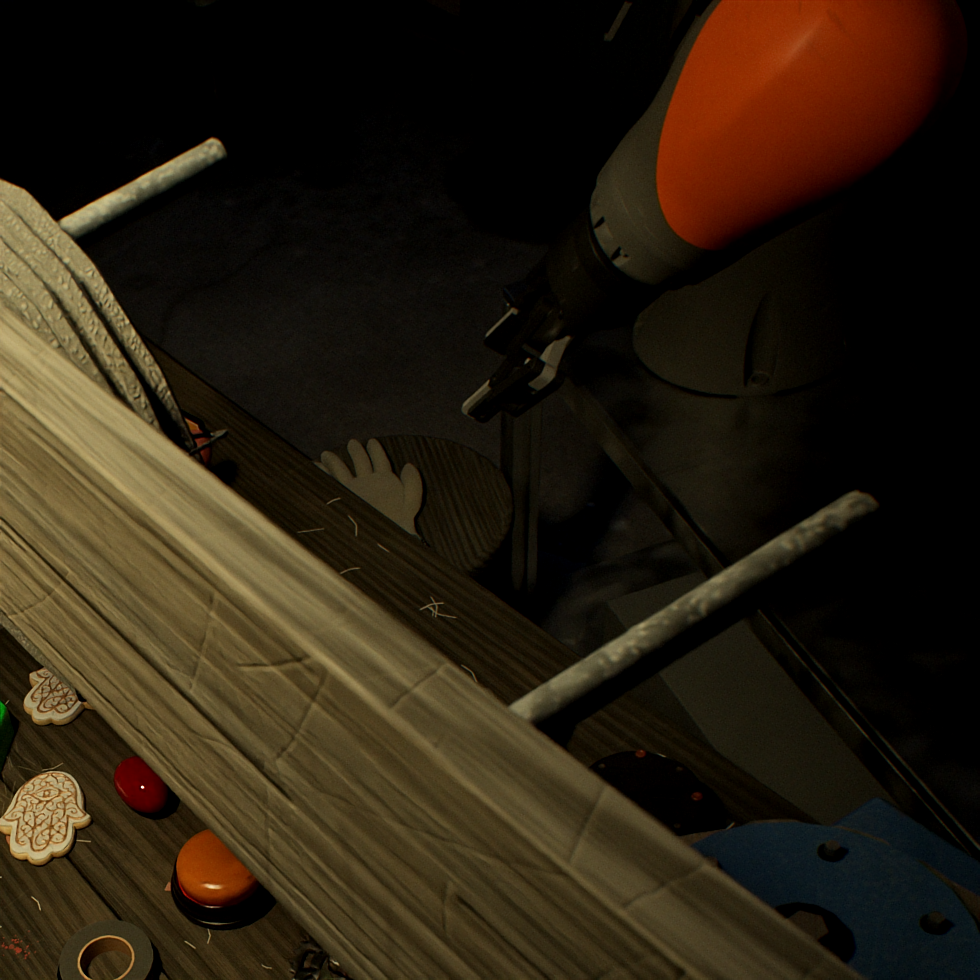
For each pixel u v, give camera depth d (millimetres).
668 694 2059
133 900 1295
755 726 1982
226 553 400
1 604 607
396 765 363
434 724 350
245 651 408
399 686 359
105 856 1331
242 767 459
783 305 1714
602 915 316
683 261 986
